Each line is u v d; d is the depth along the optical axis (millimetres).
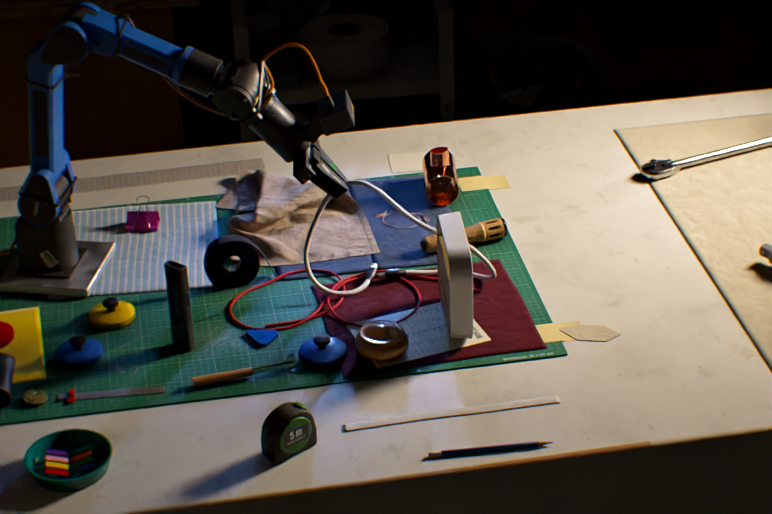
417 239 2791
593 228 2817
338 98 2543
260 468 2289
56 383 2467
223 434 2356
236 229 2792
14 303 2658
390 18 4775
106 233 2836
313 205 2867
